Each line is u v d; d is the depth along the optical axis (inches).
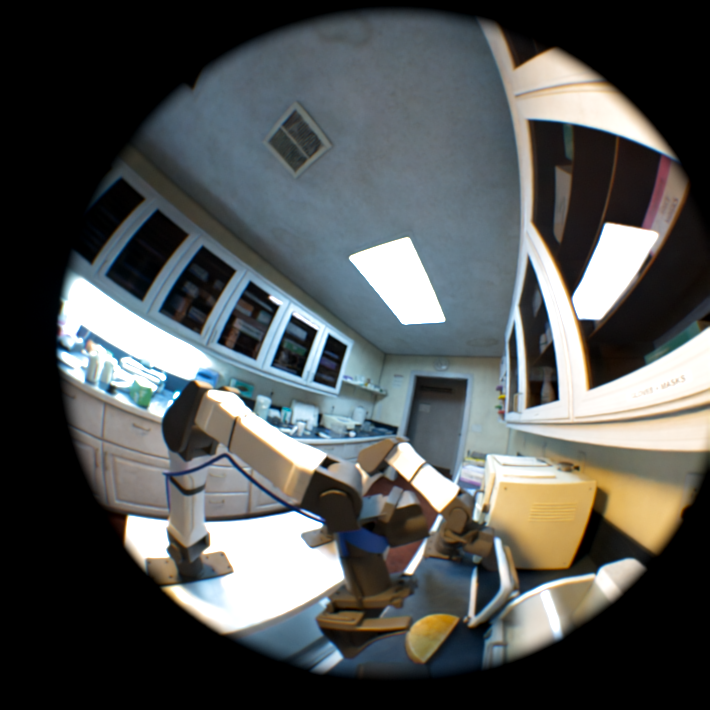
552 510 8.73
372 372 128.90
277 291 53.64
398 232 40.45
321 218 38.29
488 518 12.02
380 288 65.54
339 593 2.53
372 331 106.85
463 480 39.19
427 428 151.38
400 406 119.96
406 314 80.13
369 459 14.43
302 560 7.65
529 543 7.83
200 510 3.50
